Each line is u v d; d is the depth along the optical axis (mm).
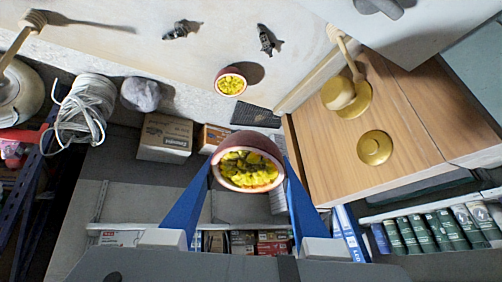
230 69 335
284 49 339
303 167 397
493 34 1081
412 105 245
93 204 1397
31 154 1091
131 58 332
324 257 94
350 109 322
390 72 275
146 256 85
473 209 1056
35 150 1107
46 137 1158
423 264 1396
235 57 345
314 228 111
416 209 1240
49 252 1487
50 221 1566
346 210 1501
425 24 175
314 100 403
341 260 94
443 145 214
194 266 82
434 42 191
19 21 248
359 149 298
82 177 1441
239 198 1940
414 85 247
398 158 258
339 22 168
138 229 1216
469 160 209
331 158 344
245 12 284
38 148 1157
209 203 1781
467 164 219
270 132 2015
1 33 1036
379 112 289
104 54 322
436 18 171
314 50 345
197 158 1932
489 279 1146
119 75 1308
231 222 1792
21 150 1108
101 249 88
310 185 371
